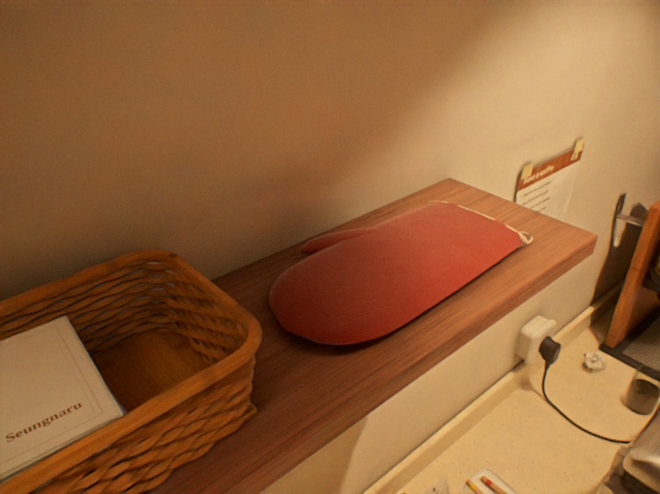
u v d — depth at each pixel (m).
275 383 0.410
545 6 0.722
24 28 0.348
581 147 0.962
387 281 0.484
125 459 0.305
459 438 1.109
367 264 0.508
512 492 0.995
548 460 1.064
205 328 0.414
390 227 0.572
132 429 0.289
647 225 1.140
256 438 0.367
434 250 0.529
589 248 0.592
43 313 0.396
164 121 0.434
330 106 0.543
